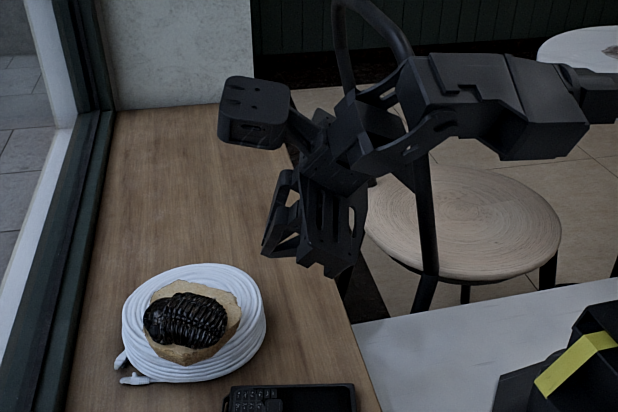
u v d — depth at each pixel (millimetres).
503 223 1146
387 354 803
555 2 3272
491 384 761
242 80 416
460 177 1293
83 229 884
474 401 739
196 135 1206
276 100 408
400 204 1201
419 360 795
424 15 3156
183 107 1324
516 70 399
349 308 1602
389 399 741
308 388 651
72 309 740
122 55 1248
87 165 1035
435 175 1300
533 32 3344
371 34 3152
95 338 731
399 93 409
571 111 386
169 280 739
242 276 748
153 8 1210
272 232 466
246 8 1248
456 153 2354
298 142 415
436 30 3216
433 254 1000
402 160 407
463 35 3265
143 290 723
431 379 768
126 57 1252
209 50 1280
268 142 407
